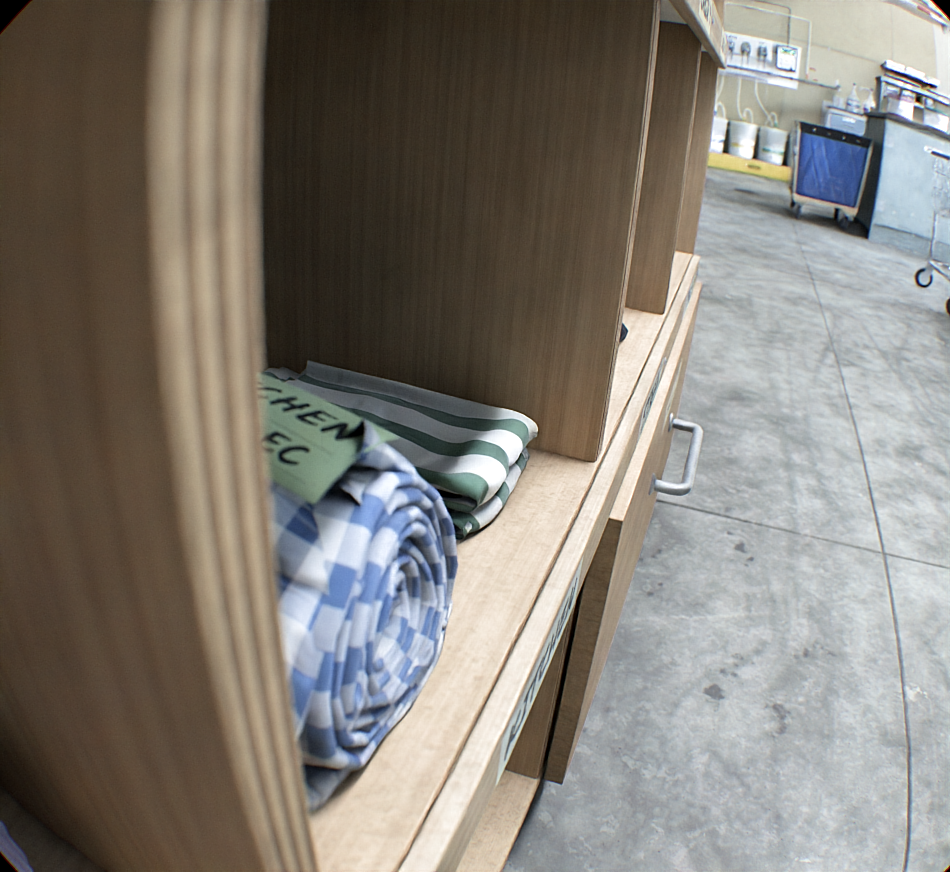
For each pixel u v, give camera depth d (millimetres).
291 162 433
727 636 932
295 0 385
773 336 2101
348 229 440
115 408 83
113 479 89
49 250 77
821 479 1335
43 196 74
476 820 258
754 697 832
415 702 272
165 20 60
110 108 66
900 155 3858
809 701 825
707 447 1417
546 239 402
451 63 375
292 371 482
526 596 334
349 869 205
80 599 105
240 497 96
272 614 111
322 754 207
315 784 225
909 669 870
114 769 132
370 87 396
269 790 121
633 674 864
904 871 573
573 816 677
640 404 535
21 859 132
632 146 364
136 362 79
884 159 3913
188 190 72
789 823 661
